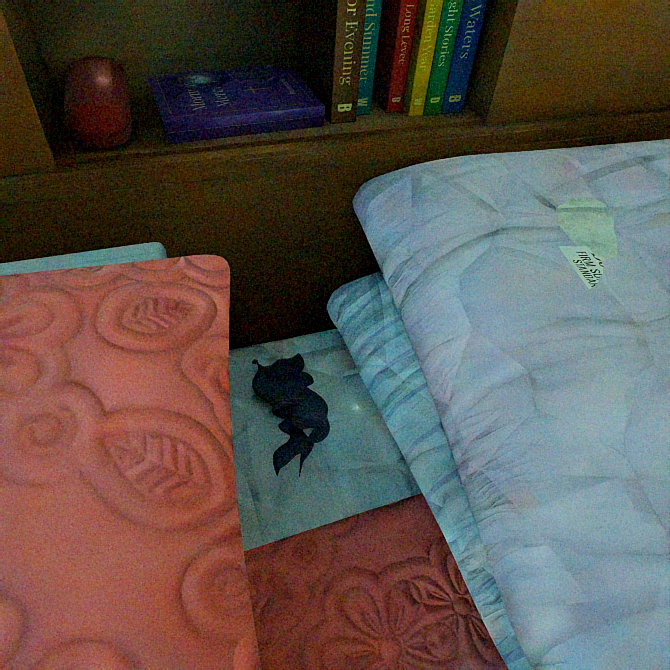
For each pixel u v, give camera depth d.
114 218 0.552
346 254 0.691
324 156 0.580
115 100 0.536
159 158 0.544
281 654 0.422
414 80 0.619
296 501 0.518
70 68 0.591
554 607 0.282
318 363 0.642
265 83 0.637
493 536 0.319
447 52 0.608
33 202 0.513
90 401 0.327
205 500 0.337
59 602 0.271
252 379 0.619
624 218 0.453
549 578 0.288
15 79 0.443
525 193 0.477
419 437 0.472
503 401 0.346
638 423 0.315
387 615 0.447
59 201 0.521
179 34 0.642
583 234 0.439
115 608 0.276
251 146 0.572
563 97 0.647
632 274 0.408
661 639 0.267
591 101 0.665
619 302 0.385
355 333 0.570
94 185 0.521
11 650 0.257
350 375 0.632
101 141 0.535
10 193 0.500
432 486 0.450
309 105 0.600
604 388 0.330
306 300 0.727
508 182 0.486
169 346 0.373
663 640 0.267
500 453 0.332
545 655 0.277
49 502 0.295
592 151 0.530
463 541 0.416
